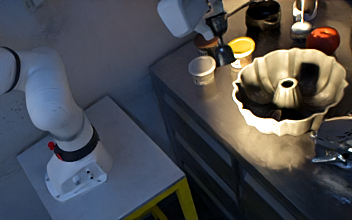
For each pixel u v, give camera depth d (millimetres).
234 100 1101
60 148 1187
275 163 1057
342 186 962
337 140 915
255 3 1321
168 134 1746
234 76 1265
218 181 1453
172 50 1459
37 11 1180
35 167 1383
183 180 1168
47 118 960
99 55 1357
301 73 1145
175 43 1444
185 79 1334
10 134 1430
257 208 1231
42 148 1421
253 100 1177
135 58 1421
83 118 1103
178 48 1464
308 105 1098
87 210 1208
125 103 1539
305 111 1093
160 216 1913
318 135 959
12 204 1662
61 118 969
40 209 1747
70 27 1252
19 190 1625
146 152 1244
